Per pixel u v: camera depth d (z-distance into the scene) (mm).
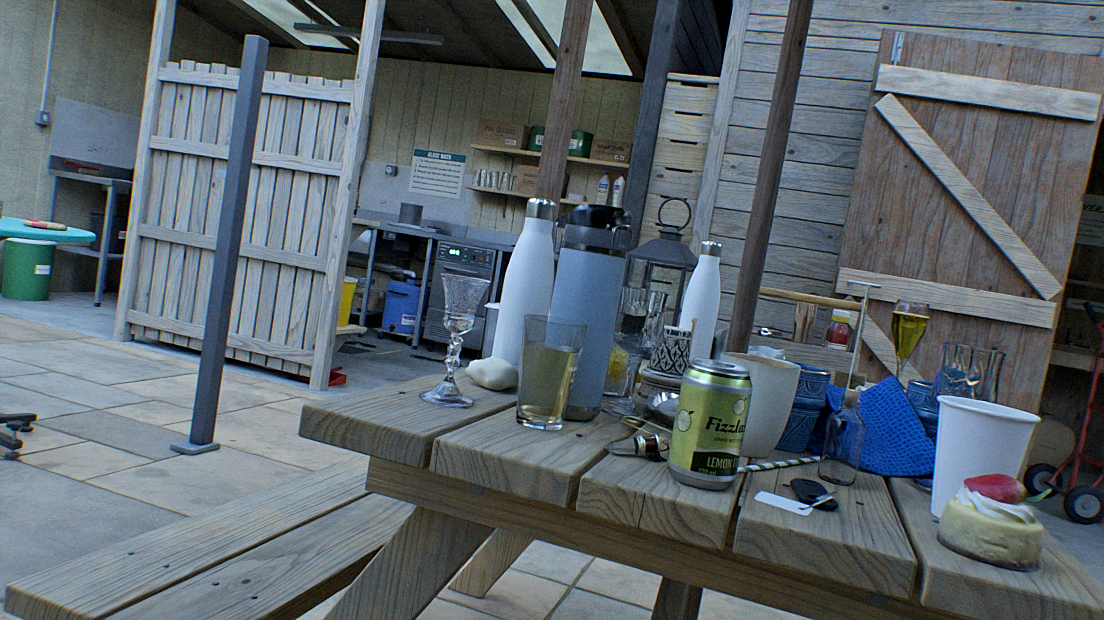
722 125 3390
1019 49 2945
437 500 886
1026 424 726
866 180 3028
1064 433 5351
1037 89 2927
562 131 2400
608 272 909
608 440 858
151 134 4393
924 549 657
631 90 6006
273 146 4178
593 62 6068
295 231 4145
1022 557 638
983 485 672
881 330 3052
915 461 927
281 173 4166
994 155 2974
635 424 972
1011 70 2952
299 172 4131
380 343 5987
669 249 1631
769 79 3338
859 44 3228
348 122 3987
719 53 4823
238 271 4260
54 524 2069
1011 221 2981
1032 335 2995
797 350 1732
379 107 6675
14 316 4692
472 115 6413
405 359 5467
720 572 790
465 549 917
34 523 2055
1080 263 5633
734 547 667
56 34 5459
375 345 5853
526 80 6265
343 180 4001
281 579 1047
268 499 1318
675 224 3514
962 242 3003
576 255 909
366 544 1205
